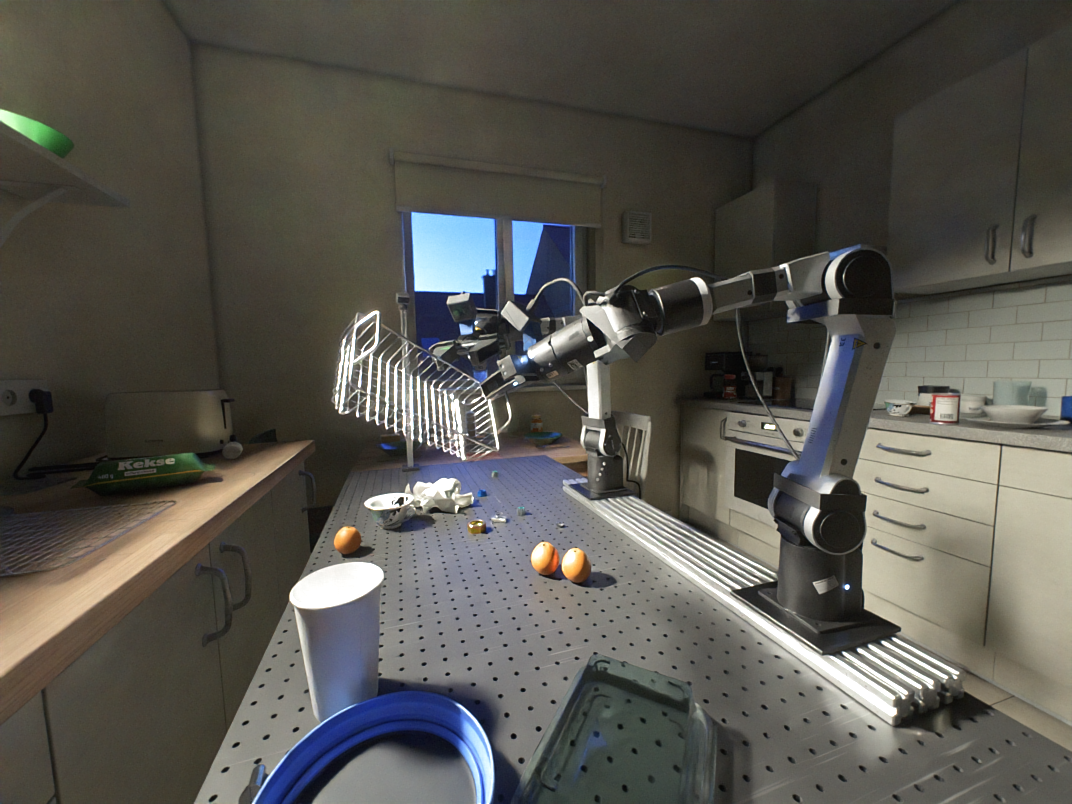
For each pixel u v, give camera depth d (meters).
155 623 0.573
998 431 1.301
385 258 2.262
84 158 1.249
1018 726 0.385
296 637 0.537
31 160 0.856
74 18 1.236
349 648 0.397
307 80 2.090
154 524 0.636
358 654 0.404
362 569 0.465
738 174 2.865
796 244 2.449
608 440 0.991
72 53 1.222
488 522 0.927
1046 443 1.205
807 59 2.135
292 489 1.262
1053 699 1.283
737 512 2.414
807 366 2.559
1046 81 1.366
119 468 0.790
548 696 0.432
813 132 2.464
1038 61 1.381
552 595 0.624
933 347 1.945
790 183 2.400
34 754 0.386
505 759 0.363
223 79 1.991
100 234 1.301
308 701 0.432
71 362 1.165
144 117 1.559
